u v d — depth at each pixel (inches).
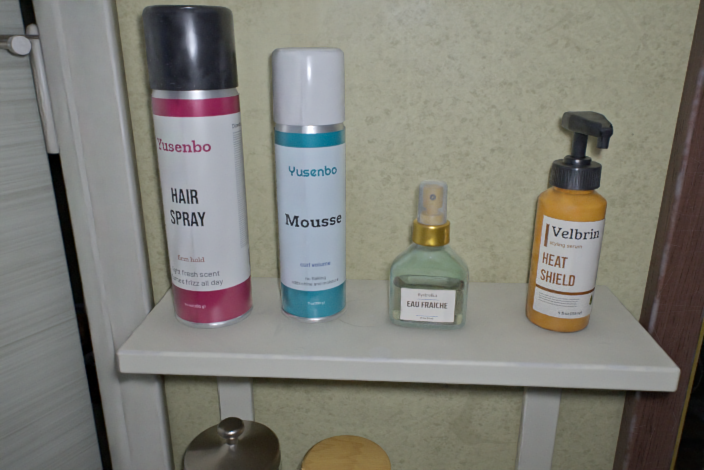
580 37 16.86
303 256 15.66
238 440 18.70
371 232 19.25
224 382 21.01
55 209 19.33
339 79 14.57
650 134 17.66
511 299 17.77
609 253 18.99
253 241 19.61
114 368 21.05
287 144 14.78
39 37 17.38
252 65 17.68
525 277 19.45
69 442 21.48
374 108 17.89
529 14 16.74
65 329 20.46
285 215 15.53
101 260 19.60
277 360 14.72
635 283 19.29
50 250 19.46
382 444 22.07
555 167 14.93
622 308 17.20
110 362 20.99
